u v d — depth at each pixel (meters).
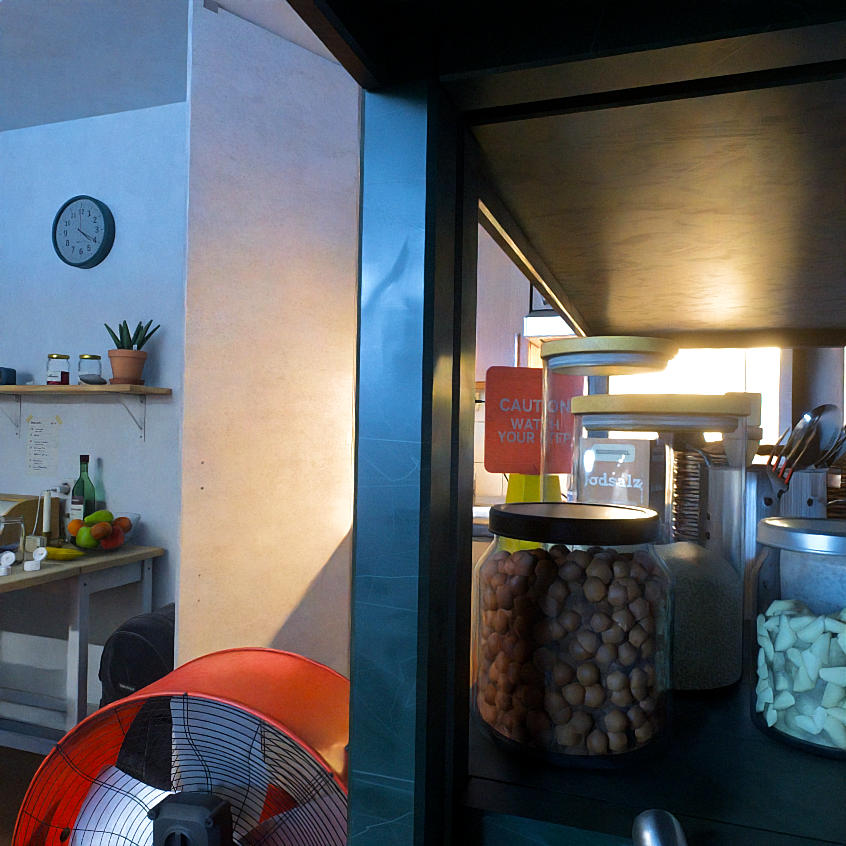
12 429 2.611
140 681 1.961
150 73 2.196
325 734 1.039
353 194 2.145
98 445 2.479
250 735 1.161
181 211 2.378
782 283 0.638
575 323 0.787
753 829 0.270
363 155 0.259
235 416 1.868
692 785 0.303
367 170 0.258
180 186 2.381
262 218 1.922
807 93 0.254
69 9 1.868
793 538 0.342
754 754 0.335
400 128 0.254
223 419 1.843
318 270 2.055
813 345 0.926
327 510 2.083
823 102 0.261
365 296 0.258
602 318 0.844
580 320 0.826
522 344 2.263
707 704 0.397
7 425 2.620
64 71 2.194
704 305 0.750
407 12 0.238
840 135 0.328
